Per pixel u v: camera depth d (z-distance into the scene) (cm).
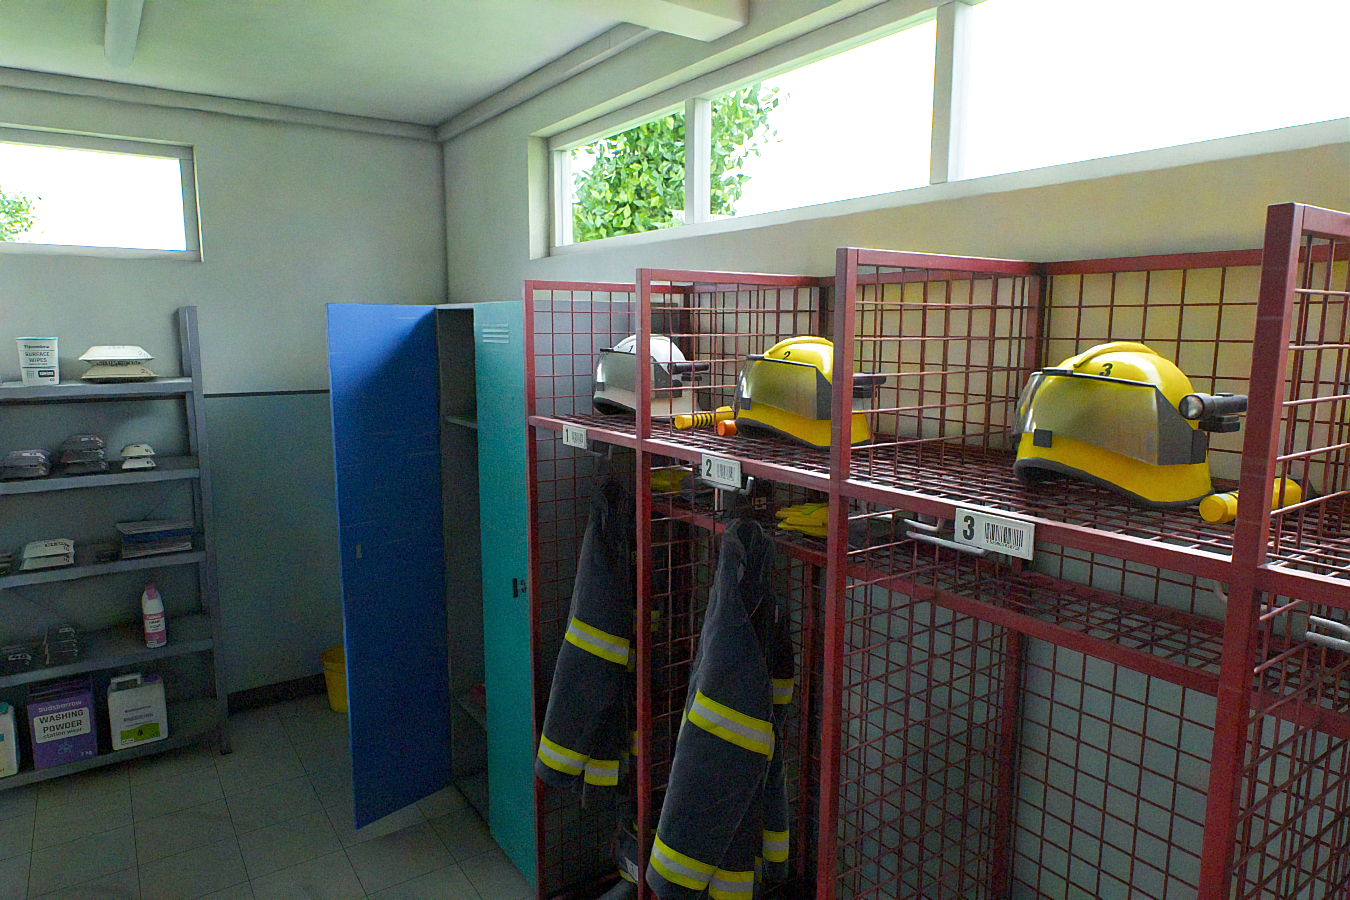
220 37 288.4
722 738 184.6
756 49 237.5
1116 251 153.1
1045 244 164.3
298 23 274.8
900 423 197.4
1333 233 89.0
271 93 358.0
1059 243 161.9
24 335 338.9
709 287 246.9
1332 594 82.8
